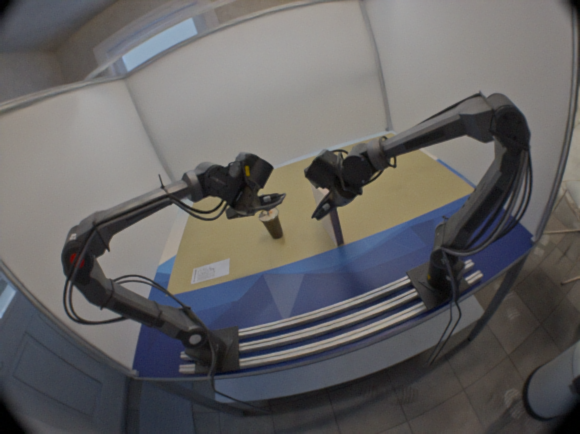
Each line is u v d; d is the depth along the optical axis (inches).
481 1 12.83
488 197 11.73
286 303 24.49
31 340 22.72
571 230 35.82
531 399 16.26
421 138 12.64
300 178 45.23
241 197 18.01
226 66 40.69
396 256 24.87
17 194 12.45
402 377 34.45
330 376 32.50
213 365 17.08
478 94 10.50
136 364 20.91
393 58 37.33
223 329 22.40
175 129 45.61
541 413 13.00
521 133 7.91
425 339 31.87
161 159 47.85
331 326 20.01
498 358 27.64
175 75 39.59
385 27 33.91
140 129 41.60
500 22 12.36
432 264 17.87
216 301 27.14
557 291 28.89
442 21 20.48
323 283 25.26
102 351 16.98
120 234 29.09
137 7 45.45
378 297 21.35
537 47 9.86
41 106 15.99
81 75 50.97
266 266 29.77
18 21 17.20
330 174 18.43
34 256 13.36
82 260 10.01
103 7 39.76
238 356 19.46
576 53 6.04
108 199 28.25
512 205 8.60
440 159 36.67
